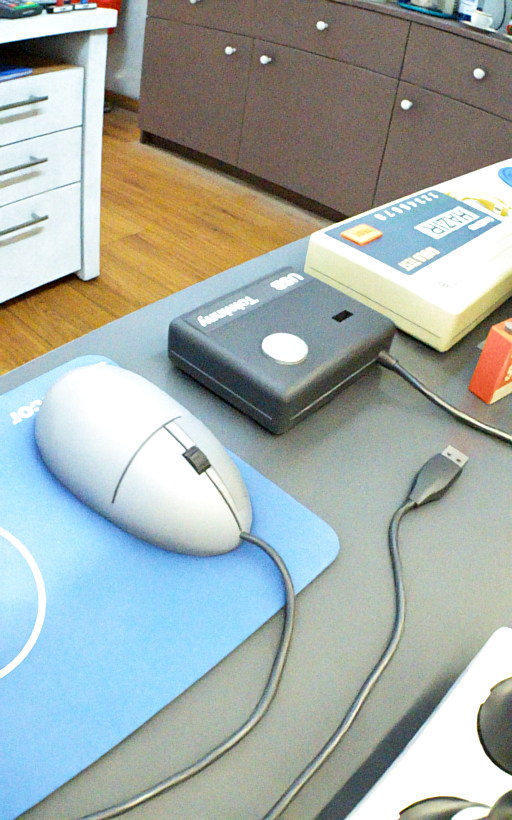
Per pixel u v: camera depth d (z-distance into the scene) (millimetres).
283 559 259
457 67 1606
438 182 1826
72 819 170
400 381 363
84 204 1572
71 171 1492
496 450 329
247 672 222
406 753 168
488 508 297
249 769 193
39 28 1158
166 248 1928
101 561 246
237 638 229
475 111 1638
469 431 338
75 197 1548
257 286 360
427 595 256
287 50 1940
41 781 175
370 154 1935
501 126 1609
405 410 344
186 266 1859
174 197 2221
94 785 180
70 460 257
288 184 2203
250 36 2003
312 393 311
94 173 1539
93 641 219
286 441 315
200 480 248
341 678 224
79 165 1501
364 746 203
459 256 416
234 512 252
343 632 239
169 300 395
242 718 207
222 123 2267
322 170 2083
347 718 208
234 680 218
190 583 245
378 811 150
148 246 1926
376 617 246
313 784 190
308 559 260
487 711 174
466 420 339
